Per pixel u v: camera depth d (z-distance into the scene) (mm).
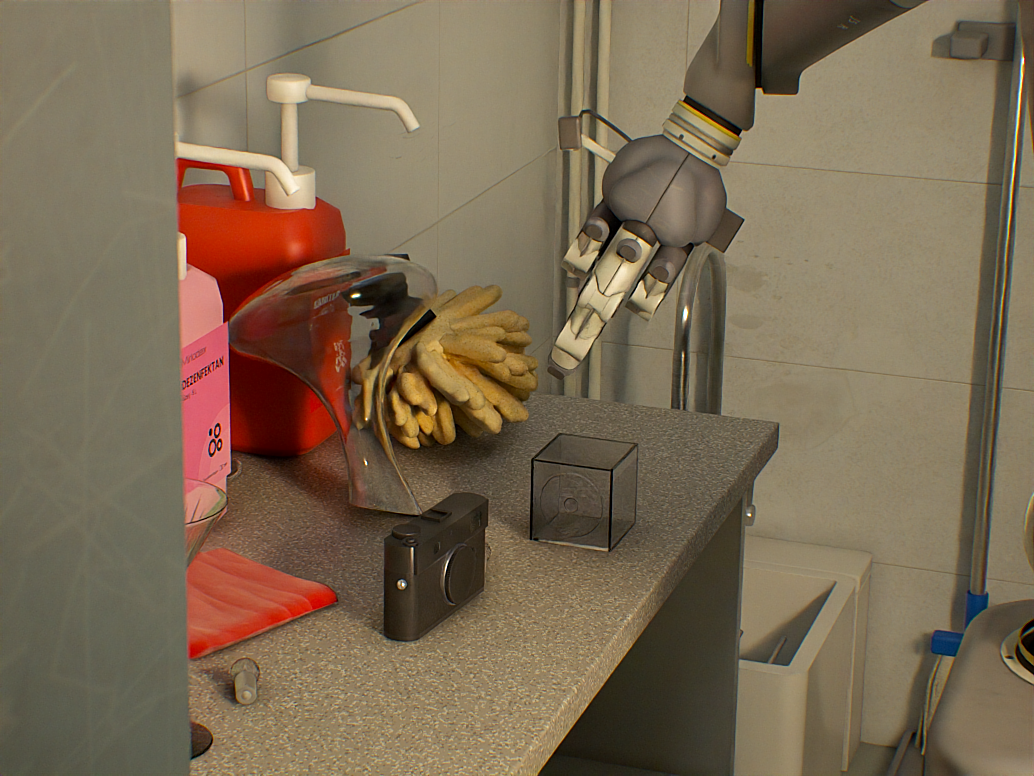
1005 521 3706
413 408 2373
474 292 2470
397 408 2352
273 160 2050
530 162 3655
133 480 284
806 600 3695
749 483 2414
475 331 2365
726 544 2556
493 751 1789
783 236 3694
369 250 3075
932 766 1578
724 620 2581
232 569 2084
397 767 1762
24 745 242
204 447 2153
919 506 3744
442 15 3229
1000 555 3724
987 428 3584
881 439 3734
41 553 265
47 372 262
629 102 3714
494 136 3484
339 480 2330
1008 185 3474
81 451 271
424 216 3250
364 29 2978
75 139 262
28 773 243
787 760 3386
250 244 2328
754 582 3715
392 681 1901
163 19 278
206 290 2130
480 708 1857
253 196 2382
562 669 1927
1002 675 1657
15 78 249
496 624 2009
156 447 289
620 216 1917
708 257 3635
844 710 3703
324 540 2181
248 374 2367
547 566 2132
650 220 1905
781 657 3734
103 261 271
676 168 1906
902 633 3812
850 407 3735
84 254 267
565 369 1949
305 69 2822
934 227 3615
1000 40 3483
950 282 3630
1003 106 3533
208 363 2141
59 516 268
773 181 3675
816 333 3720
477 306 2421
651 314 1924
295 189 2051
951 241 3612
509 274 3621
